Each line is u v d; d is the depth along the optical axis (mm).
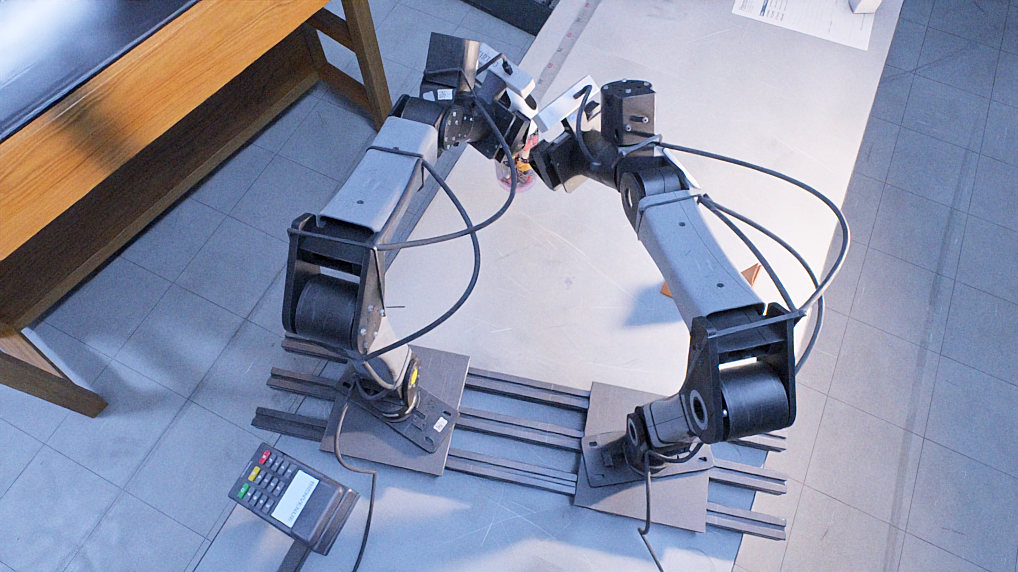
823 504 1801
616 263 1095
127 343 1987
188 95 1499
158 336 1998
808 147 1209
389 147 649
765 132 1223
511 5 2519
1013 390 1953
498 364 1013
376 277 578
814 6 1373
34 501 1781
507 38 2574
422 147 654
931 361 1992
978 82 2499
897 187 2277
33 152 1272
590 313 1054
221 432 1870
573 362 1016
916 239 2184
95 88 1302
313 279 586
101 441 1855
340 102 2419
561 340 1032
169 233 2161
